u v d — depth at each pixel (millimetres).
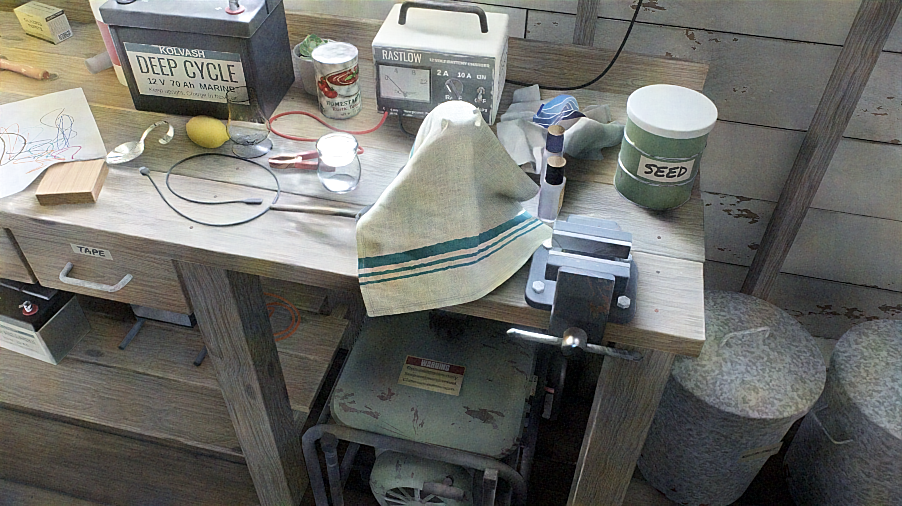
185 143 1235
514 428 1303
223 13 1161
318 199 1128
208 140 1194
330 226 1081
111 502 1674
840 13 1294
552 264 850
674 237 1079
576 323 862
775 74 1398
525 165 1208
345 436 1274
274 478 1557
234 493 1697
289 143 1241
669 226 1097
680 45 1402
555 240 899
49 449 1773
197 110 1281
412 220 997
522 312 974
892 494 1472
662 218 1111
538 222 1096
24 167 1170
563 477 1745
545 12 1422
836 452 1520
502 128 1243
